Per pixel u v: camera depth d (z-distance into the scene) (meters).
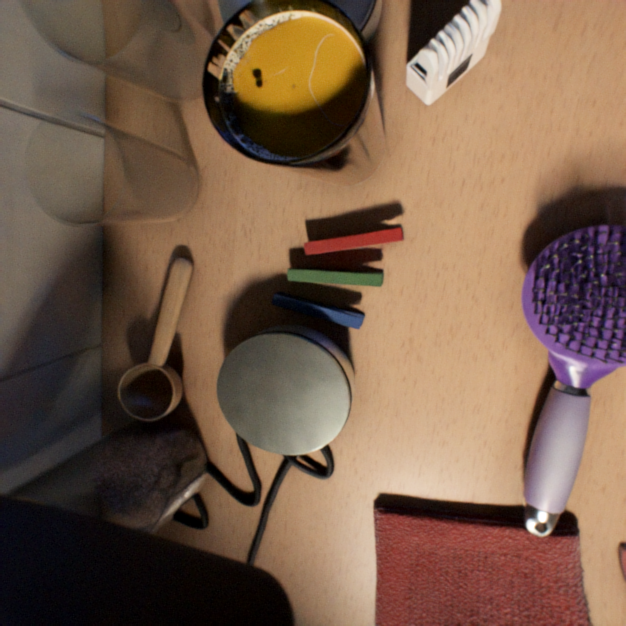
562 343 0.260
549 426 0.286
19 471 0.326
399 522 0.340
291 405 0.318
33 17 0.286
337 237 0.321
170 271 0.348
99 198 0.360
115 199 0.358
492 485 0.328
